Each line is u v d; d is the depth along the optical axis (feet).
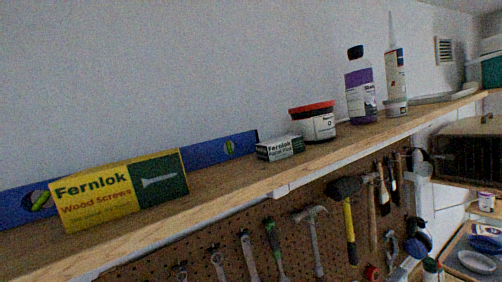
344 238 2.118
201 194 0.723
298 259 1.789
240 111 1.535
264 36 1.621
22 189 0.797
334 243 2.037
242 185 0.729
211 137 1.426
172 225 0.588
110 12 1.107
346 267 2.155
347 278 2.171
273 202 1.624
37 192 0.986
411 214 2.903
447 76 3.628
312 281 1.892
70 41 1.028
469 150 3.789
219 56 1.435
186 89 1.327
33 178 0.978
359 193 2.227
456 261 3.419
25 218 0.804
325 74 2.000
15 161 0.945
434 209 3.519
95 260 0.498
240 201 0.700
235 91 1.508
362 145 1.059
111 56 1.117
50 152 1.005
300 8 1.803
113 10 1.114
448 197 3.875
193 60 1.343
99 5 1.082
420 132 3.145
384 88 2.565
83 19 1.051
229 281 1.448
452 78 3.757
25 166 0.962
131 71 1.167
